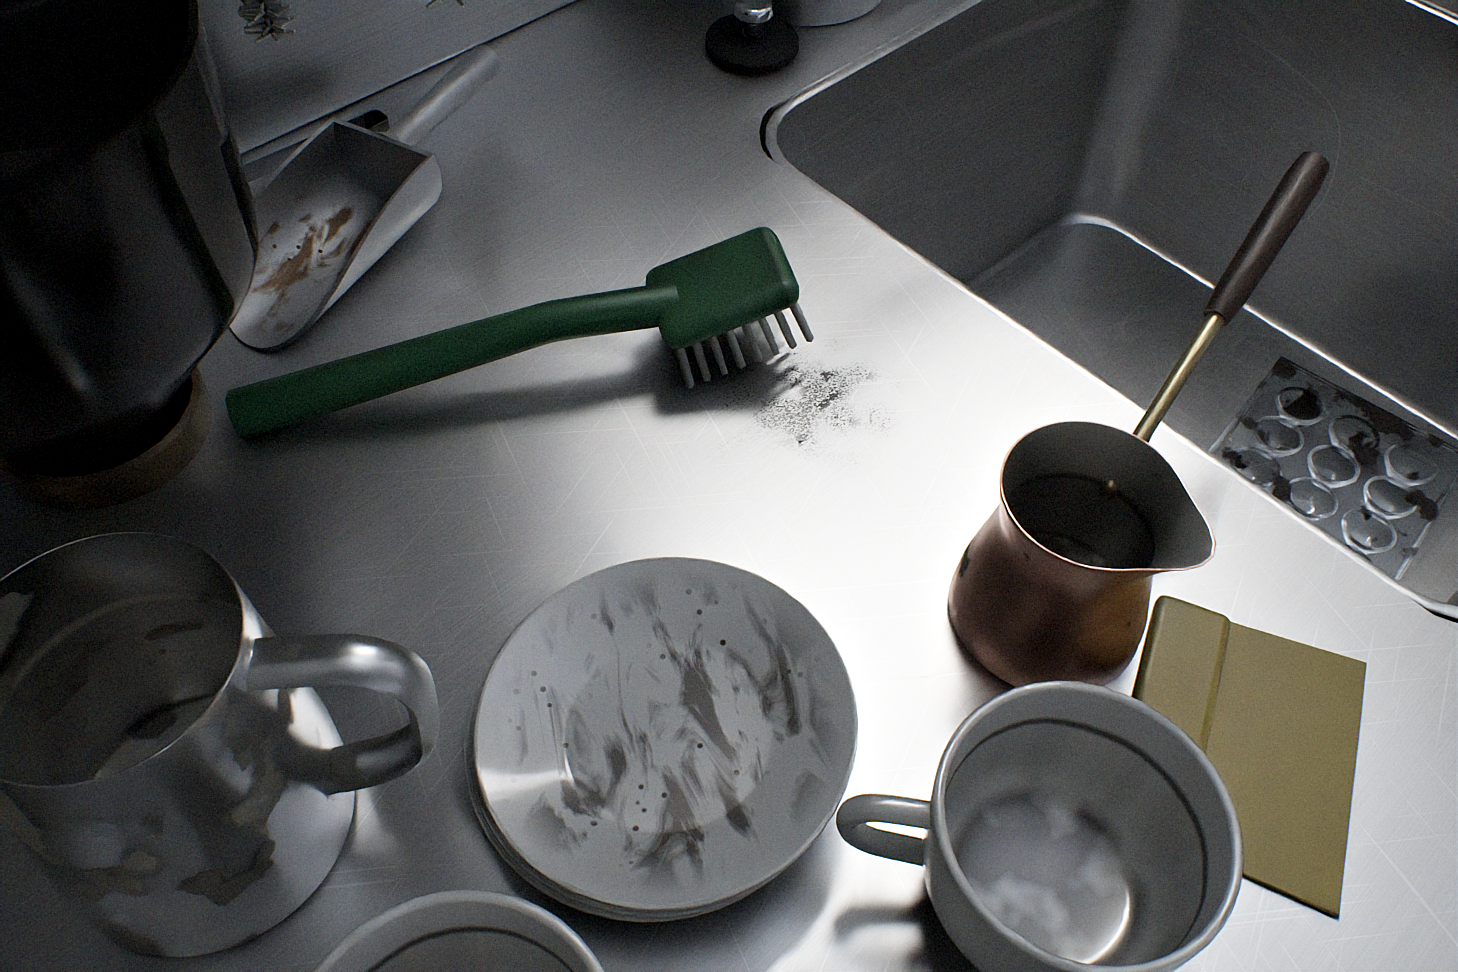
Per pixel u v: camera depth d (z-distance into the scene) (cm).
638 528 48.9
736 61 67.4
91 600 36.9
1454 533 81.4
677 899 36.9
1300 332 92.0
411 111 58.7
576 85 66.7
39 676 37.1
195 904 35.6
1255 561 49.0
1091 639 42.7
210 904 35.9
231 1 56.8
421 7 64.2
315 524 48.5
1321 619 47.4
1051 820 41.3
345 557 47.6
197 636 40.4
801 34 70.4
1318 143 83.7
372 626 45.8
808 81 67.6
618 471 50.6
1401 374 87.8
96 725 40.8
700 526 49.1
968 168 84.1
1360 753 44.0
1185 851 38.3
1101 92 91.2
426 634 45.7
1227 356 90.7
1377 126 80.3
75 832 31.9
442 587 46.9
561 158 62.8
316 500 49.2
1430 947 39.9
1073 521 48.0
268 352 54.0
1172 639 45.6
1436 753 44.1
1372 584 48.5
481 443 51.3
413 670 34.4
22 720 36.9
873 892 40.3
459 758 42.7
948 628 46.6
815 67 68.5
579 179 61.9
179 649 40.9
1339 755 43.7
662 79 67.3
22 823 32.1
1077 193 98.0
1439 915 40.5
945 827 35.4
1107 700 38.3
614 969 38.6
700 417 52.6
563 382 53.5
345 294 56.3
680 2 72.0
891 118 73.9
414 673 34.4
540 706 41.6
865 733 43.8
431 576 47.2
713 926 39.5
